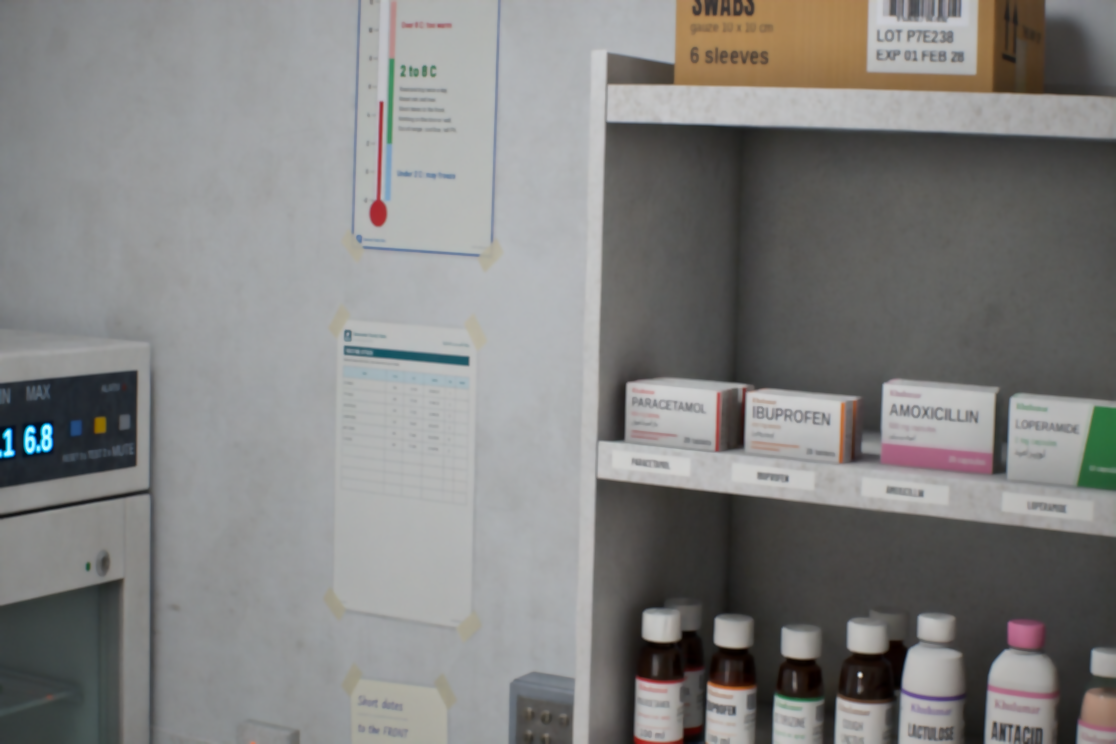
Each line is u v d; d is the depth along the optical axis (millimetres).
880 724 1888
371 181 2488
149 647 2650
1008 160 2091
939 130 1767
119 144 2686
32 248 2772
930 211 2135
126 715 2611
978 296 2114
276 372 2573
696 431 1937
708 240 2165
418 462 2472
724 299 2213
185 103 2627
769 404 1912
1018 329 2094
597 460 1950
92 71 2705
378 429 2498
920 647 1848
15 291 2791
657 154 2037
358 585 2523
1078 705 2078
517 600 2414
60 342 2568
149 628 2648
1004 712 1797
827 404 1881
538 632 2402
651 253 2036
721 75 1932
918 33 1842
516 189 2391
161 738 2675
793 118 1834
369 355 2500
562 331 2369
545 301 2378
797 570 2227
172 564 2671
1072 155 2057
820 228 2197
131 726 2621
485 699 2442
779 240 2221
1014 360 2097
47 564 2459
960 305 2124
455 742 2466
